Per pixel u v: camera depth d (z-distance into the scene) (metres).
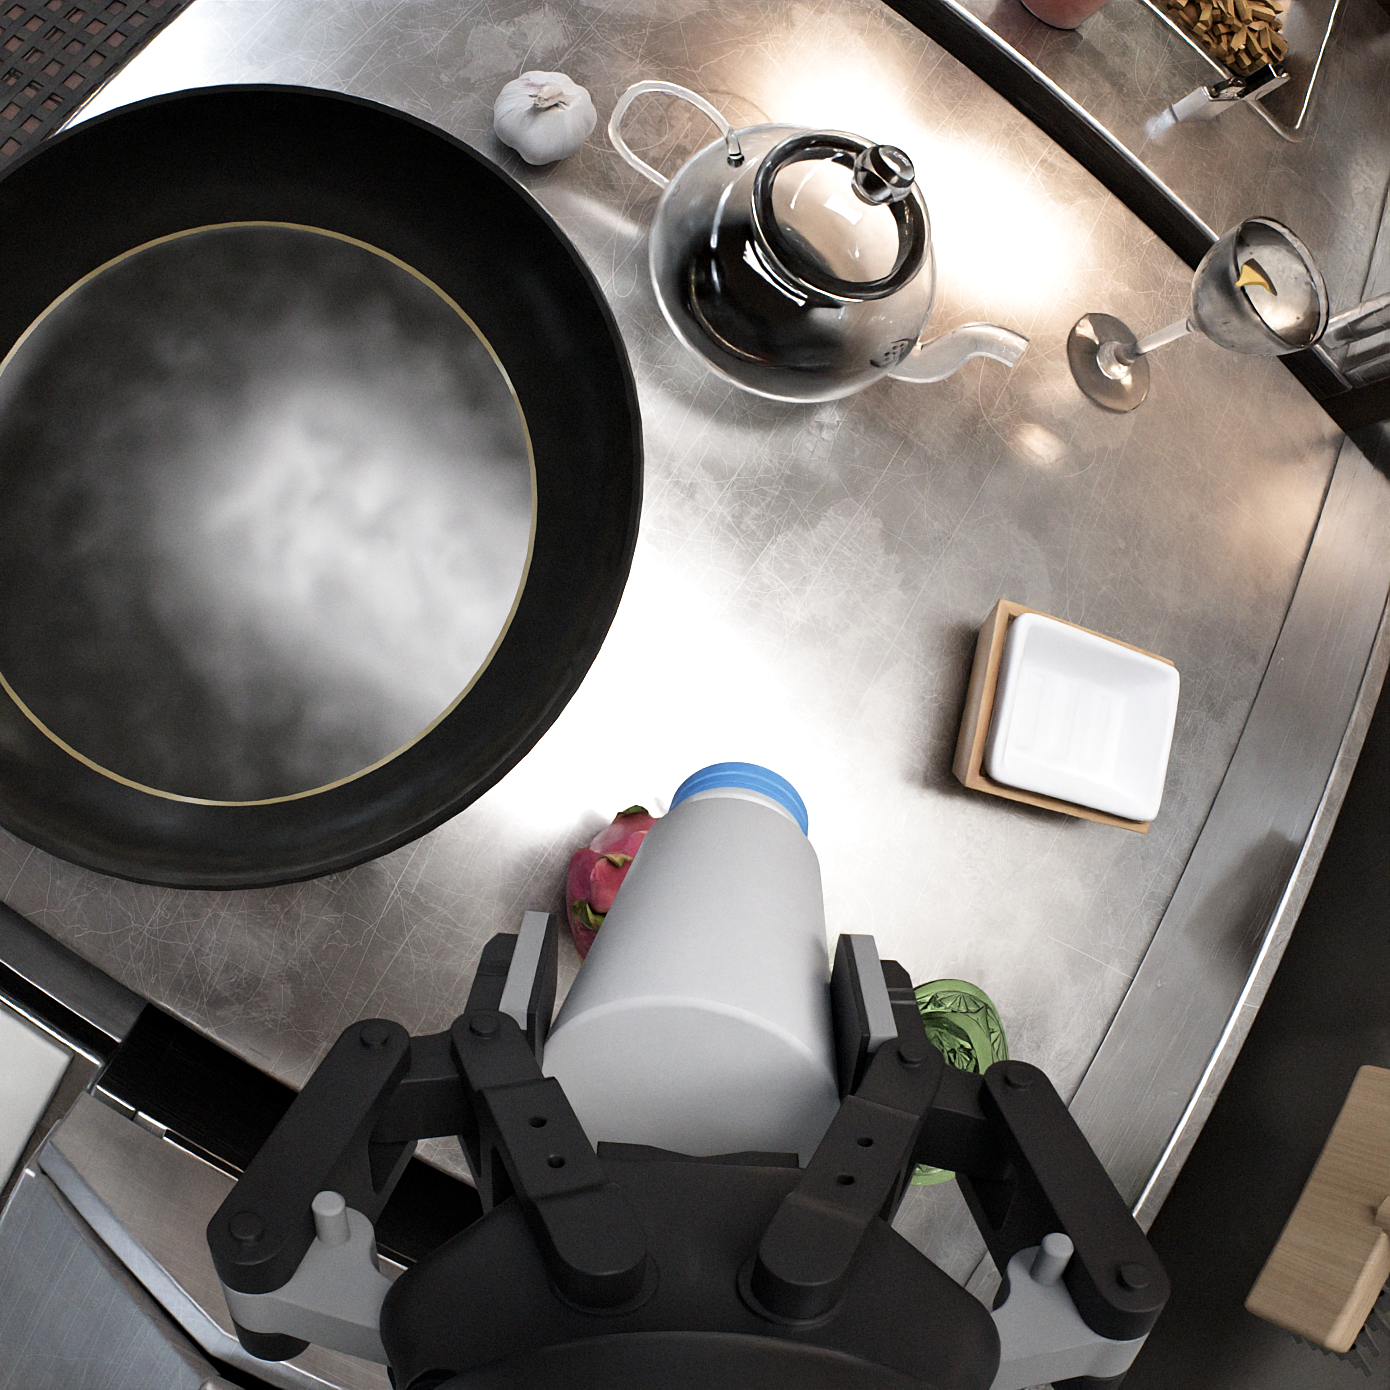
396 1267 0.419
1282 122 0.724
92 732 0.437
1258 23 0.745
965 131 0.608
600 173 0.532
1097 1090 0.569
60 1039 0.425
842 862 0.548
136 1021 0.511
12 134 1.225
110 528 0.444
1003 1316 0.137
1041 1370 0.132
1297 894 0.535
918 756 0.565
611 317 0.435
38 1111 0.407
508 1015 0.187
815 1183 0.147
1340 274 0.703
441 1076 0.177
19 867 0.425
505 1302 0.129
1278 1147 0.544
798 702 0.546
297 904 0.465
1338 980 0.578
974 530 0.585
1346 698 0.569
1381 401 0.836
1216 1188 0.564
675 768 0.524
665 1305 0.131
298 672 0.468
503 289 0.484
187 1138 0.412
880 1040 0.191
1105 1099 0.559
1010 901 0.578
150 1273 0.296
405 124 0.417
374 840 0.406
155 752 0.445
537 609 0.491
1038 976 0.581
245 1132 0.464
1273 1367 0.448
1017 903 0.579
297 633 0.469
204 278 0.462
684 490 0.534
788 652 0.546
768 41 0.570
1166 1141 0.502
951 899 0.566
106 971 0.435
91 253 0.438
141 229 0.446
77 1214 0.314
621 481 0.448
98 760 0.437
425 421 0.492
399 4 0.503
